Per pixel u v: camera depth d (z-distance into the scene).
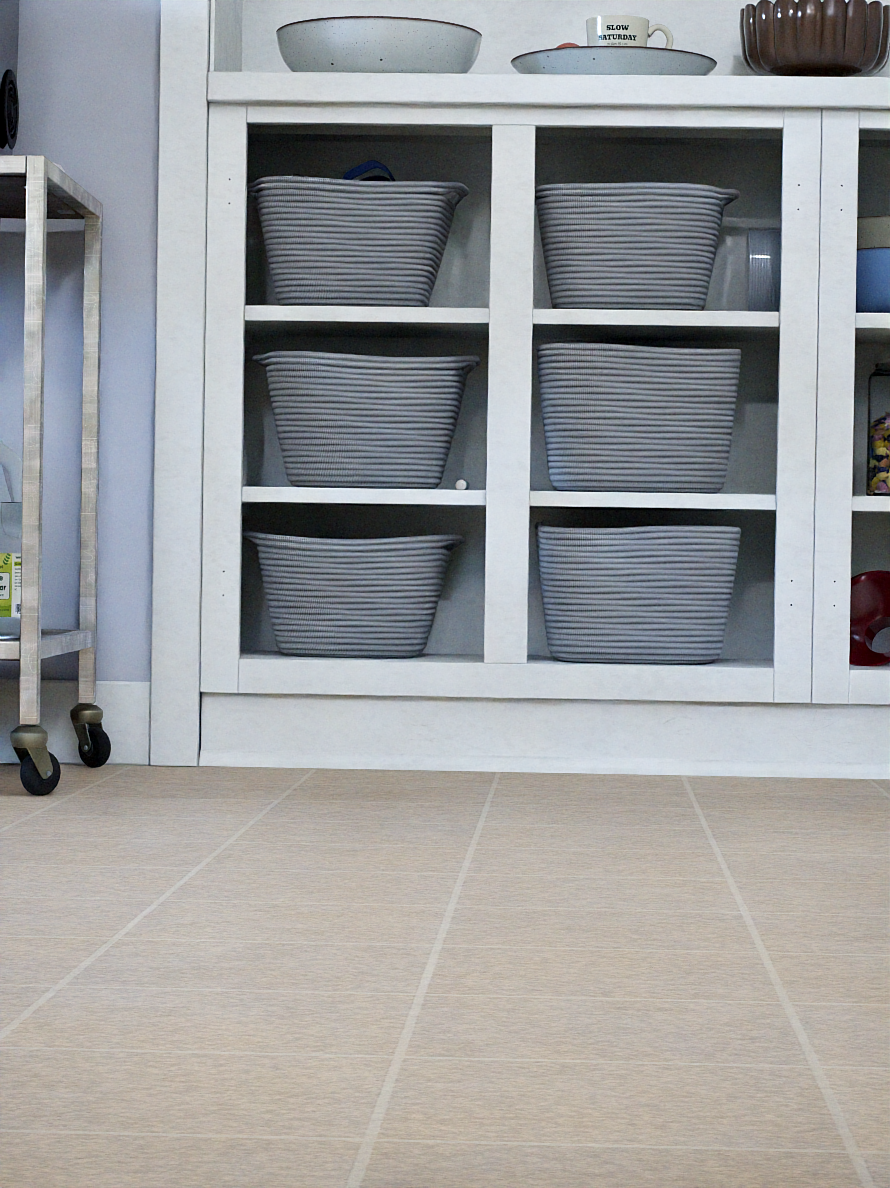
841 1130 1.452
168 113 3.700
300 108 3.706
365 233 3.749
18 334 3.731
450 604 4.008
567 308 3.766
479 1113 1.481
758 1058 1.654
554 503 3.720
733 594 3.990
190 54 3.697
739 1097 1.535
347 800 3.268
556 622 3.753
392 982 1.918
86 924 2.182
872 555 3.981
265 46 4.010
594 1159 1.374
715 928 2.217
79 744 3.688
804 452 3.684
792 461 3.685
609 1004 1.840
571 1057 1.647
